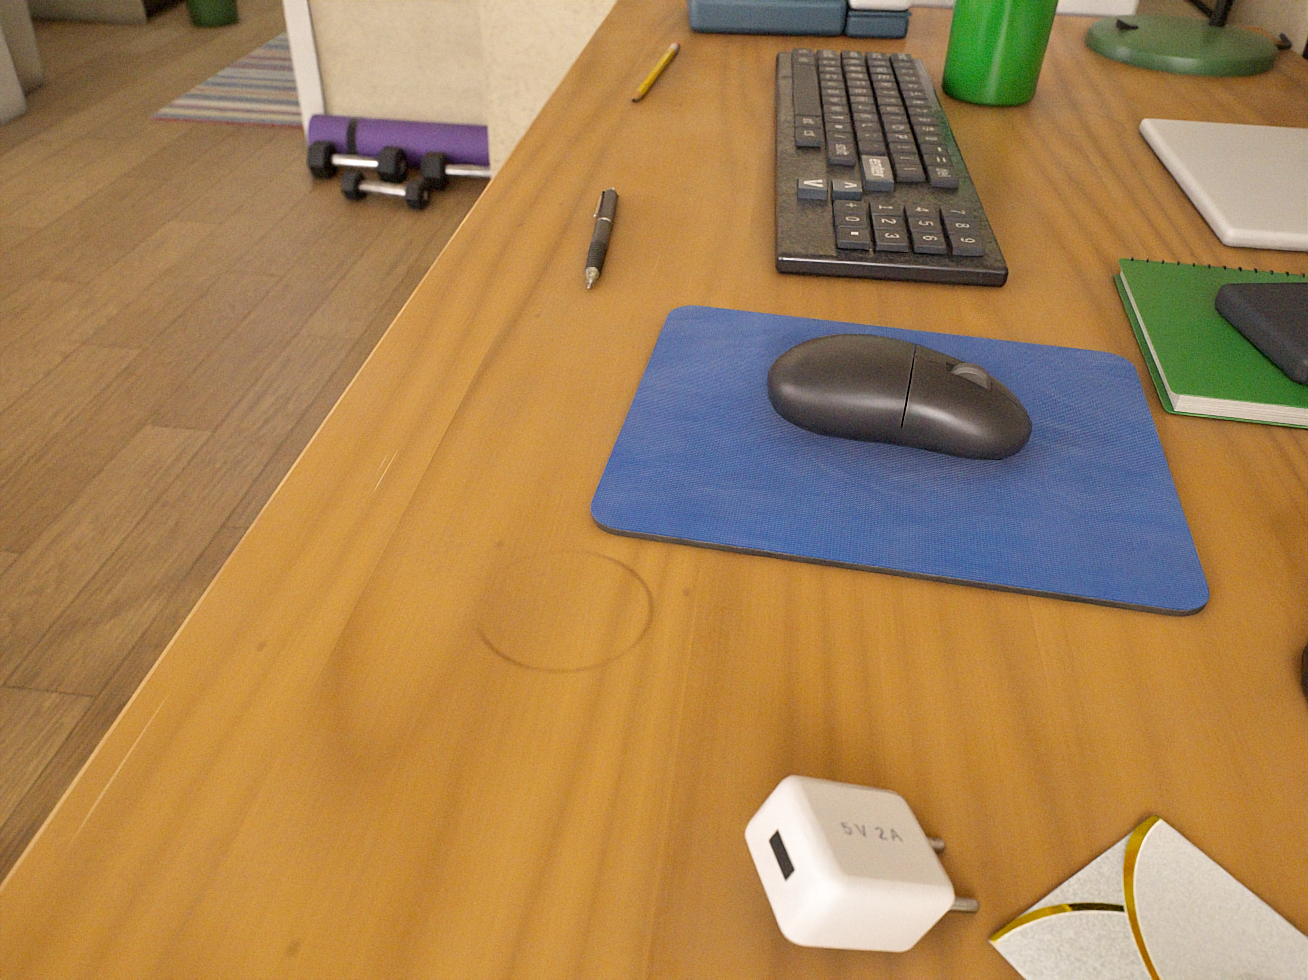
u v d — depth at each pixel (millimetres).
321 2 2674
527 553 397
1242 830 307
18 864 289
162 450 1736
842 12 1008
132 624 1414
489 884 286
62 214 2489
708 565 394
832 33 1020
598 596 379
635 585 384
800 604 378
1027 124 825
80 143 2872
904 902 255
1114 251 635
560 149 751
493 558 394
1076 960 271
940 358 447
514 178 703
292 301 2169
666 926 278
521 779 314
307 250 2367
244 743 322
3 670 1342
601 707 337
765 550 397
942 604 381
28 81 3195
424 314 546
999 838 302
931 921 263
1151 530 412
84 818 299
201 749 320
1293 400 478
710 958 271
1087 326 556
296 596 375
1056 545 403
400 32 2693
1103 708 343
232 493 1649
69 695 1312
